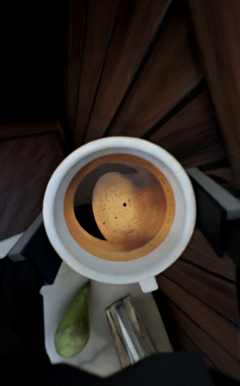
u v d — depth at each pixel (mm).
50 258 68
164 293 350
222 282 182
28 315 55
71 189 73
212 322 230
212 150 135
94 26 225
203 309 237
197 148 146
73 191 74
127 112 224
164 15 136
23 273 56
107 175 74
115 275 71
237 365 219
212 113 125
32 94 418
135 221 78
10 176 513
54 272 69
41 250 64
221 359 247
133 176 74
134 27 165
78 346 250
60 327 255
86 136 442
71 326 253
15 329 53
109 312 319
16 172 520
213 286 198
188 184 61
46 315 286
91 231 80
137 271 72
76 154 58
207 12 95
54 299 291
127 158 71
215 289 197
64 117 604
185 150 158
